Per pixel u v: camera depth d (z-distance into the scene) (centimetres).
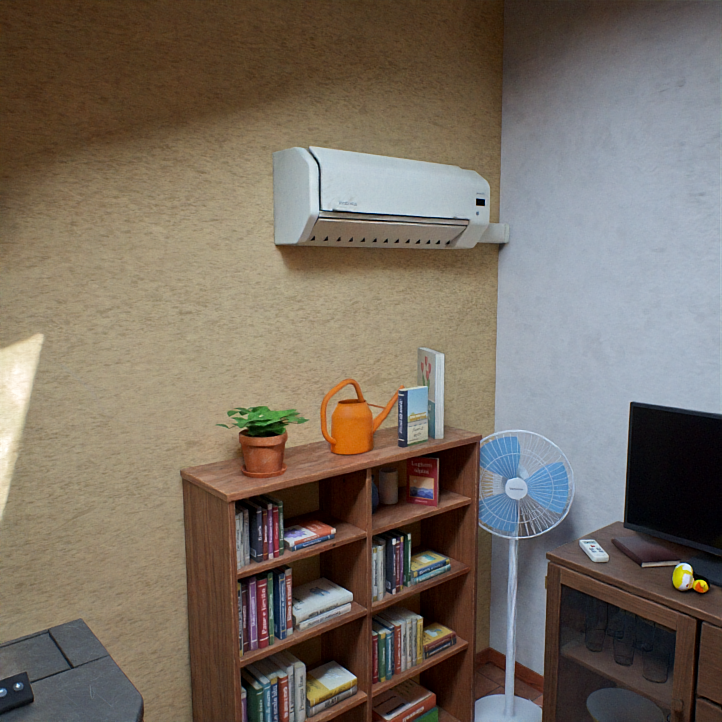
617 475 249.4
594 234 247.5
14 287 167.8
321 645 239.7
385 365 249.0
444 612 260.1
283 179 205.9
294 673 204.7
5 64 161.4
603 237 244.8
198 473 194.5
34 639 147.0
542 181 262.7
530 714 267.3
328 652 236.6
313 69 215.9
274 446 189.2
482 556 297.4
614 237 241.5
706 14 210.6
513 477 244.4
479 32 261.5
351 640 225.0
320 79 217.9
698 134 215.8
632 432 219.3
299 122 214.7
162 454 197.3
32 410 173.5
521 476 252.3
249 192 206.1
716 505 201.9
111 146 178.9
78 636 148.0
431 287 259.8
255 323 212.3
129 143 181.8
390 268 245.5
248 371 212.6
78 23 170.6
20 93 164.1
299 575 230.6
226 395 208.5
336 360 234.3
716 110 211.0
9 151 163.9
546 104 258.1
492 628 305.1
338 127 224.4
